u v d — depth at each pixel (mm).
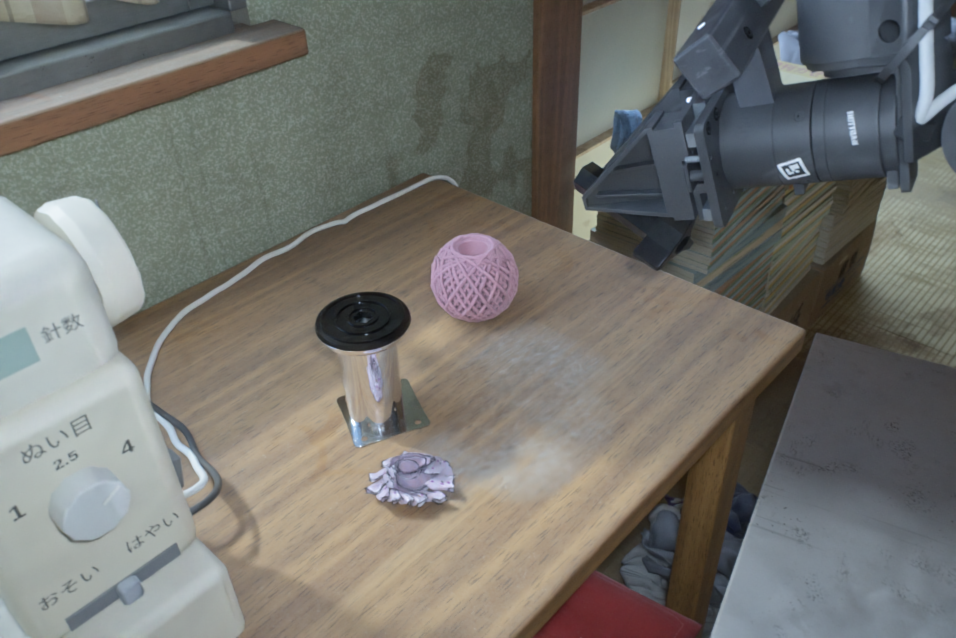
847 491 584
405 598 549
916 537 551
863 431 630
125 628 456
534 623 541
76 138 732
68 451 402
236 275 863
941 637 493
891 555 540
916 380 675
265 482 636
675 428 668
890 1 430
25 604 421
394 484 614
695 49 446
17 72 673
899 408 649
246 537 594
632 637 794
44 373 388
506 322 791
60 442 397
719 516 895
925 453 610
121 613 463
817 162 487
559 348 756
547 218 1330
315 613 542
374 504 615
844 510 570
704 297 813
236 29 808
